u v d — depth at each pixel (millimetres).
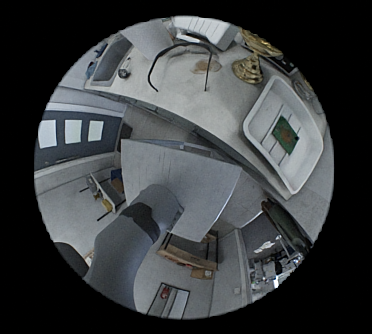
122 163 295
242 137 179
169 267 732
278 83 75
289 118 108
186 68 155
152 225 154
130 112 1215
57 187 474
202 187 226
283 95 88
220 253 1095
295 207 123
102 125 1004
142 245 114
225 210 1224
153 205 196
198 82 165
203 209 245
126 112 1238
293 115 100
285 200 175
